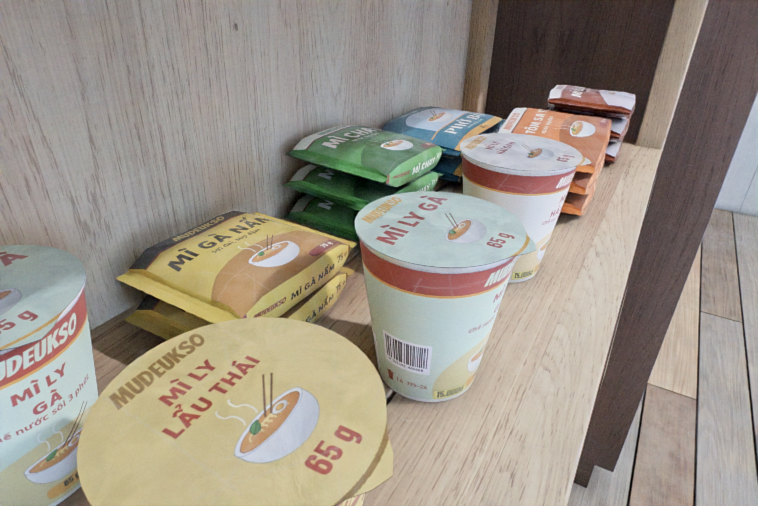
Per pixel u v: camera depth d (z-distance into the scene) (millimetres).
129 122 370
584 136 559
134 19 353
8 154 306
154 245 381
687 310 1986
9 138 305
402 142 524
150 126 386
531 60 928
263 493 147
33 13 298
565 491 276
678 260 946
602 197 637
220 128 448
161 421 169
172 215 427
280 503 144
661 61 769
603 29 852
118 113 361
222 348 201
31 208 326
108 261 385
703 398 1575
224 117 449
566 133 567
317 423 169
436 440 304
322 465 155
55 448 245
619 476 1325
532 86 946
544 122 594
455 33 841
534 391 341
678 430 1464
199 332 210
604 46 861
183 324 362
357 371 192
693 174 875
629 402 1122
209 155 445
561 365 364
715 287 2135
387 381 338
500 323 406
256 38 457
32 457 237
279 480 150
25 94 306
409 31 702
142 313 379
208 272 349
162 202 414
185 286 345
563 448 301
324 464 156
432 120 680
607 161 732
